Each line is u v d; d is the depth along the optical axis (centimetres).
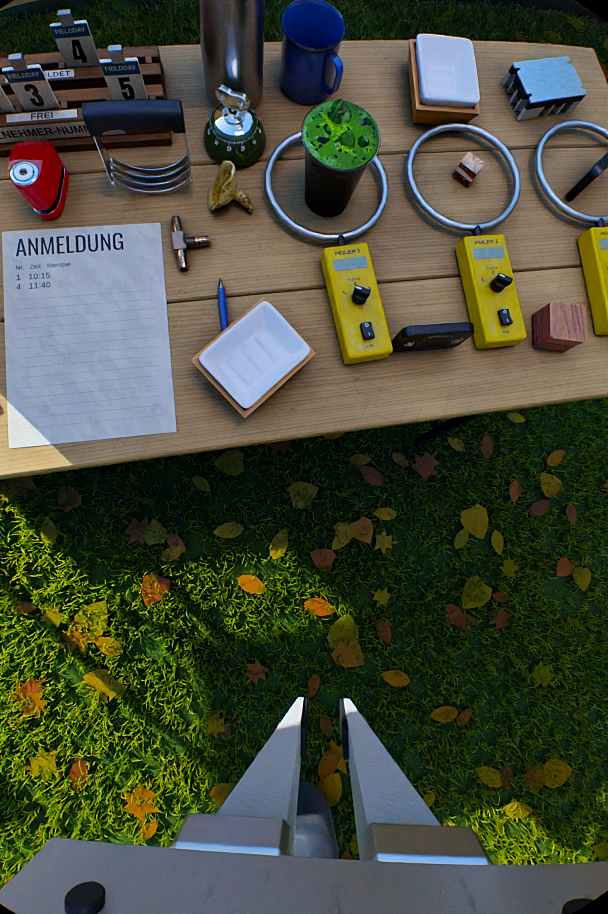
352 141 46.5
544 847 123.1
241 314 54.1
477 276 54.8
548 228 60.3
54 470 50.2
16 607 114.6
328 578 124.2
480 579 127.4
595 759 125.9
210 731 115.6
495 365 56.9
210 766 116.8
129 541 119.6
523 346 57.6
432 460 131.2
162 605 116.9
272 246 55.6
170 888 6.2
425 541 128.9
